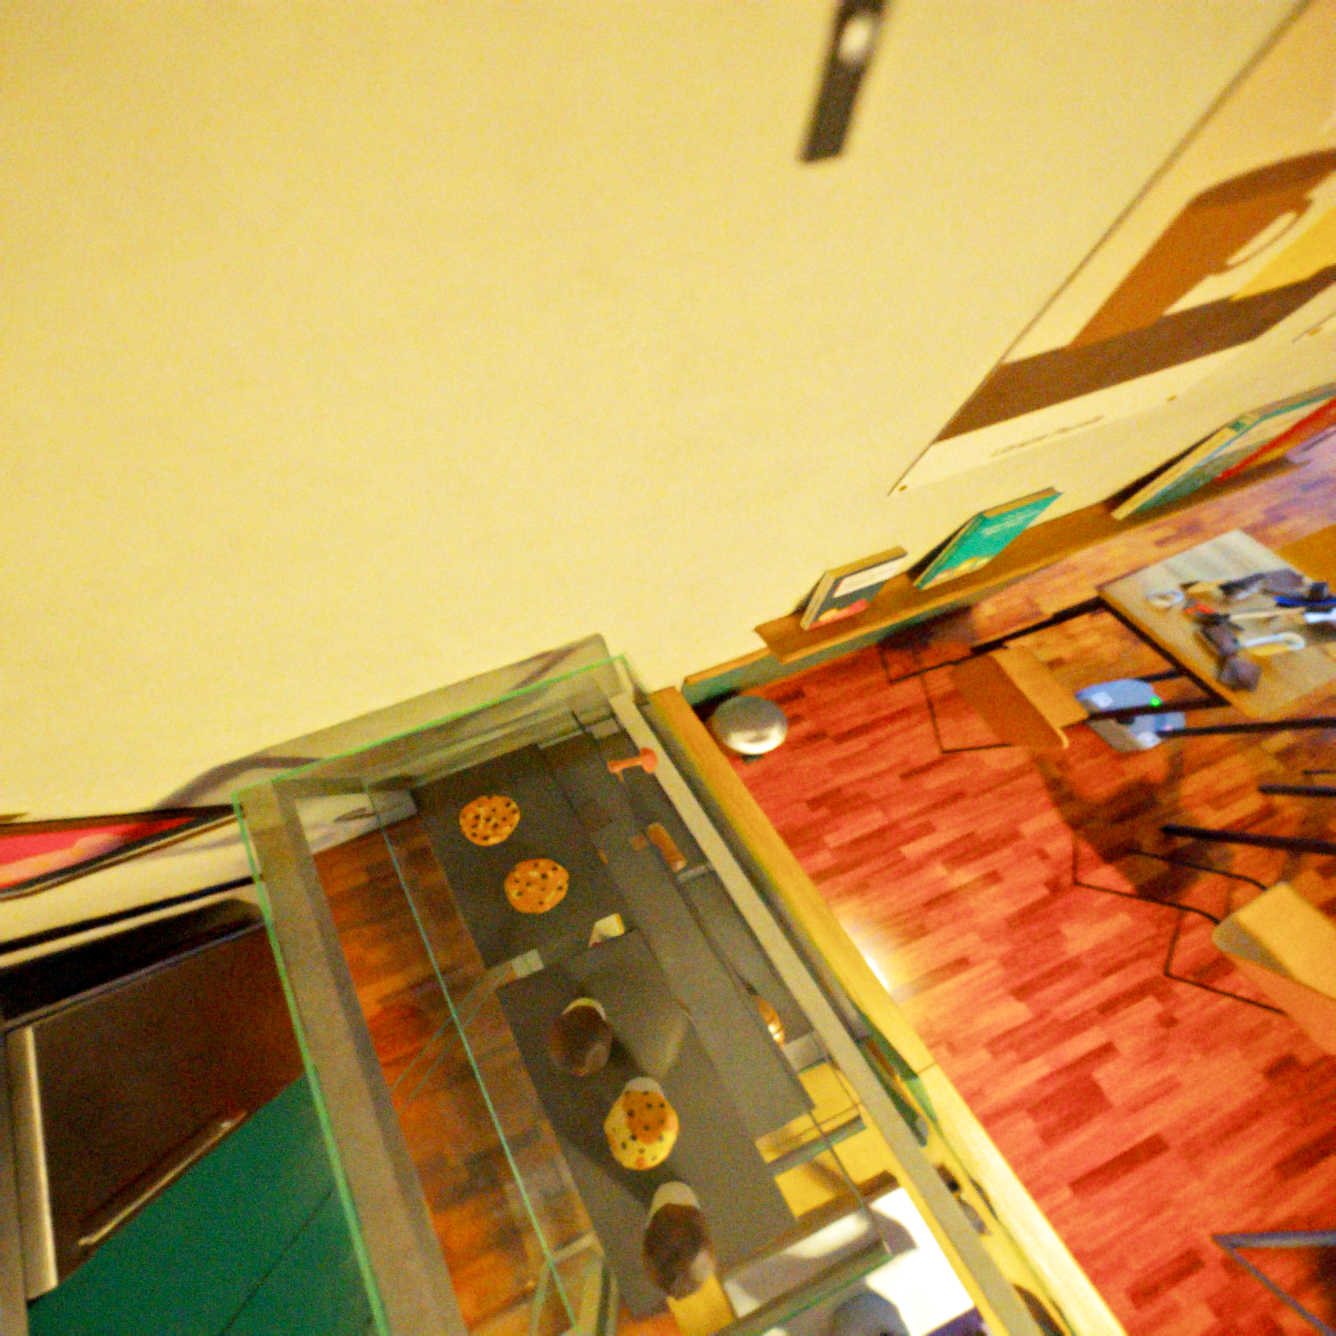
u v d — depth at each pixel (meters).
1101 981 1.682
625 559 0.416
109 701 0.326
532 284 0.173
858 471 0.423
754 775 1.971
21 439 0.159
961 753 1.999
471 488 0.261
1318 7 0.181
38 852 0.555
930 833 1.878
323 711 0.489
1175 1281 1.394
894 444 0.399
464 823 0.615
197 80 0.106
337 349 0.169
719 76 0.138
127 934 1.555
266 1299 1.094
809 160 0.165
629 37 0.124
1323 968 1.324
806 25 0.134
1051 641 2.197
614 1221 0.477
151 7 0.096
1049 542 0.955
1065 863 1.832
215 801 0.655
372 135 0.124
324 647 0.366
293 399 0.180
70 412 0.157
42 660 0.263
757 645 1.106
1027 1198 0.814
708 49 0.132
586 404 0.235
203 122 0.112
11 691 0.278
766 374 0.262
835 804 1.923
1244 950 1.342
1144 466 0.837
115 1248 0.941
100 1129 0.987
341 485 0.226
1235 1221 1.442
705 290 0.201
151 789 0.518
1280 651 1.340
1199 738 2.016
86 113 0.105
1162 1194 1.467
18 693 0.282
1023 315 0.298
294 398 0.180
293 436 0.194
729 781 1.090
